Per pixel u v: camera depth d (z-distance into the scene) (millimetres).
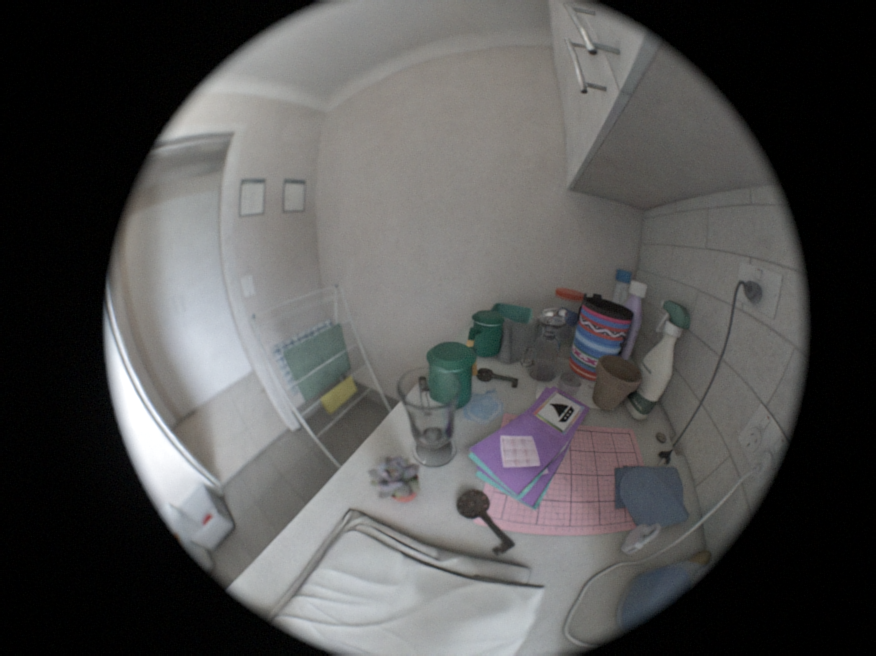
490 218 695
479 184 652
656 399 258
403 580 80
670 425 244
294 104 407
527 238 675
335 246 1037
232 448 642
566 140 433
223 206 394
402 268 921
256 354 788
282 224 806
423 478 233
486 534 153
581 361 430
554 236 634
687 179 136
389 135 657
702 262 199
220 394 1020
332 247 1050
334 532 124
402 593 63
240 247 589
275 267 849
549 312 456
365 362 1326
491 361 532
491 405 381
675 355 297
